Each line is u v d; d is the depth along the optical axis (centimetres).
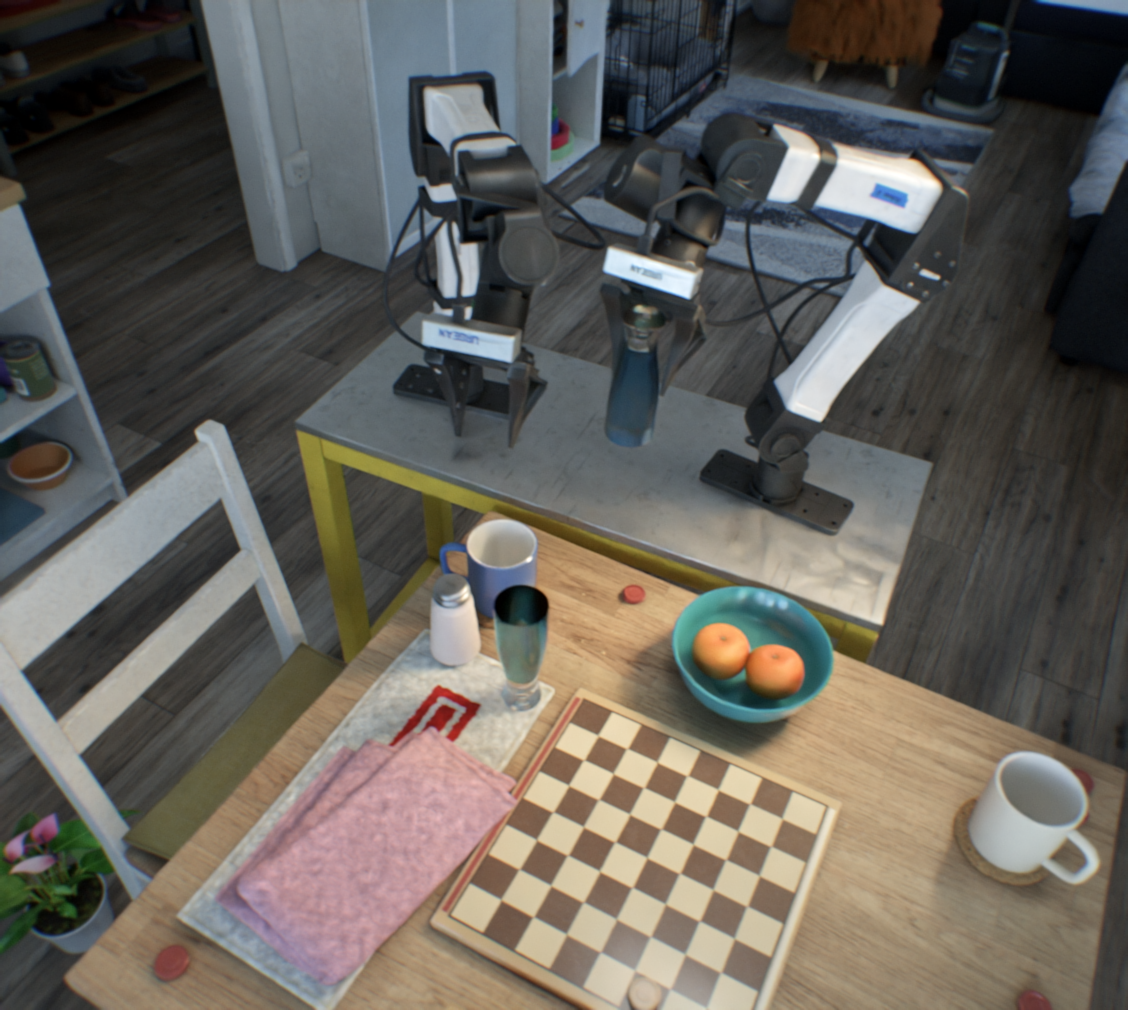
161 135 386.2
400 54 280.6
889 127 411.9
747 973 86.7
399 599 188.5
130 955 87.2
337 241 318.8
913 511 130.0
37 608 105.2
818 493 130.5
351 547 158.7
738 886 92.5
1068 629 216.0
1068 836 89.4
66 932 151.9
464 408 105.4
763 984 86.1
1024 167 390.3
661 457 136.3
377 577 220.6
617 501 129.5
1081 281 268.2
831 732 106.5
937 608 219.3
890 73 442.8
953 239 102.5
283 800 98.1
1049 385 282.8
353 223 310.4
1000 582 225.7
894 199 100.4
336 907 87.2
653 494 130.8
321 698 107.6
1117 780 103.4
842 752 104.8
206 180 359.4
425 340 92.0
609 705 106.8
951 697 201.7
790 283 319.5
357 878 89.2
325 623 210.5
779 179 96.2
